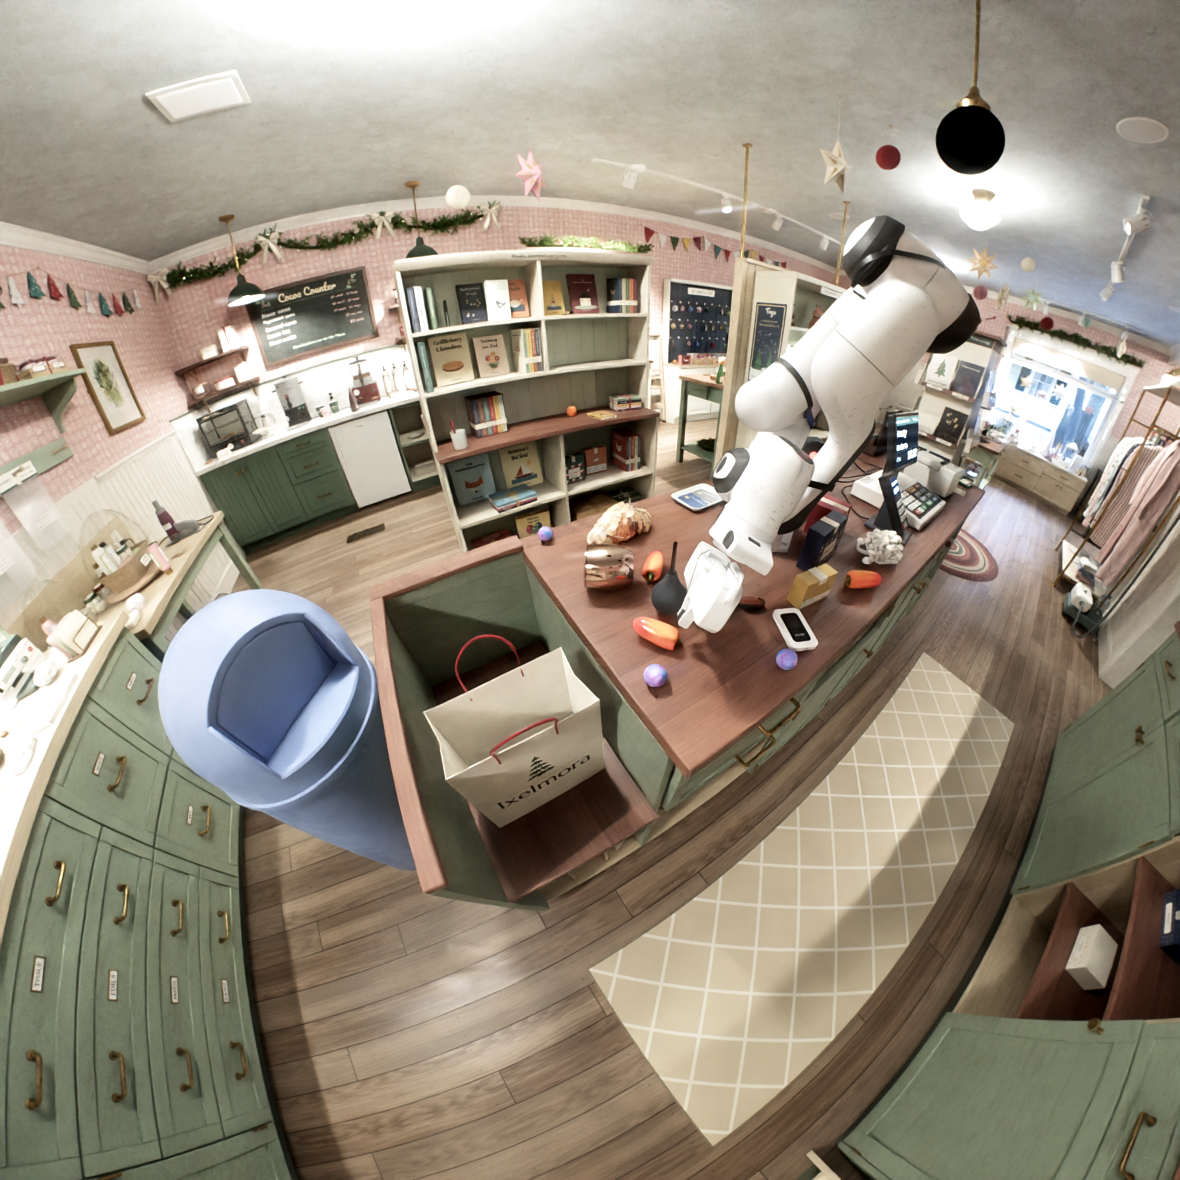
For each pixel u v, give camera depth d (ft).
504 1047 1.900
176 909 1.506
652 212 10.068
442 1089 1.503
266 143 2.486
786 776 4.037
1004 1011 1.232
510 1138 1.220
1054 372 9.223
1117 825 1.379
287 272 6.260
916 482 3.443
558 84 3.036
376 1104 1.252
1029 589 6.494
